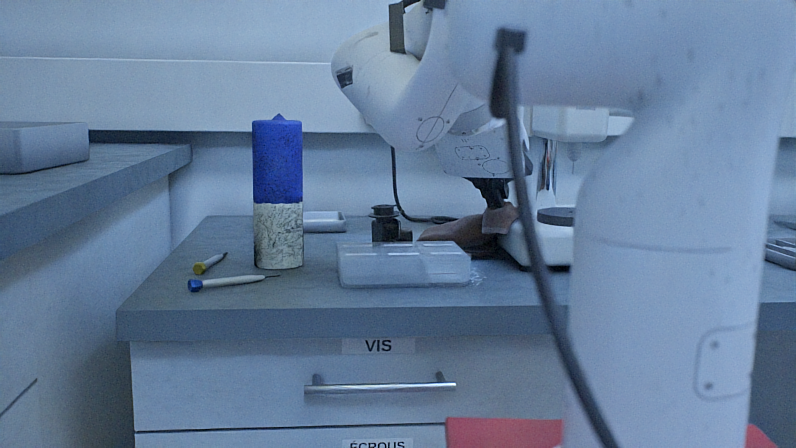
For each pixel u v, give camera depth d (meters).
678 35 0.340
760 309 0.772
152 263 1.123
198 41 1.216
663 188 0.352
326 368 0.777
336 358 0.777
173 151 1.080
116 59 1.162
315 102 1.202
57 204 0.612
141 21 1.202
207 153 1.248
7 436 0.606
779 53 0.337
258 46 1.226
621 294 0.370
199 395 0.769
